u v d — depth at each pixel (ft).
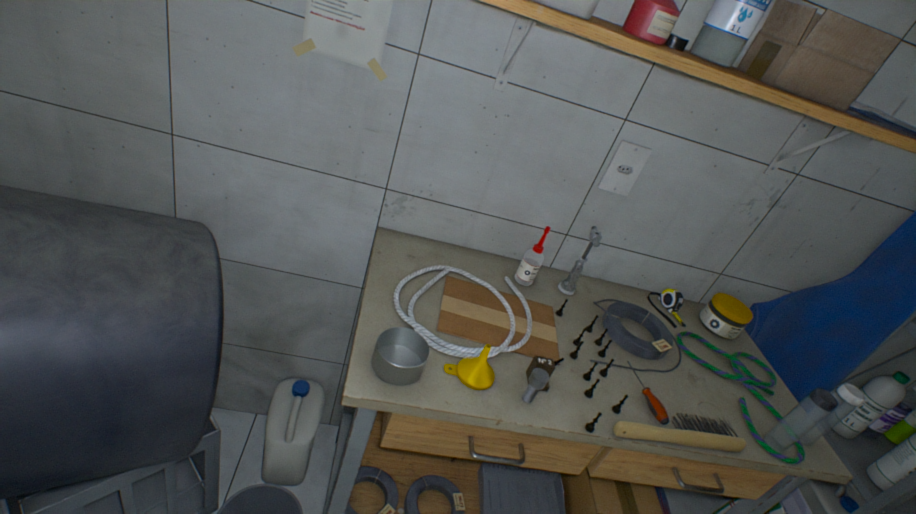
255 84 3.082
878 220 3.895
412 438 2.803
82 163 3.345
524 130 3.333
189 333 2.637
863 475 4.575
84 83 3.037
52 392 2.238
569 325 3.452
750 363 3.779
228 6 2.818
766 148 3.484
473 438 2.802
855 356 4.132
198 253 2.867
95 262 2.450
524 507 4.433
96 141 3.258
